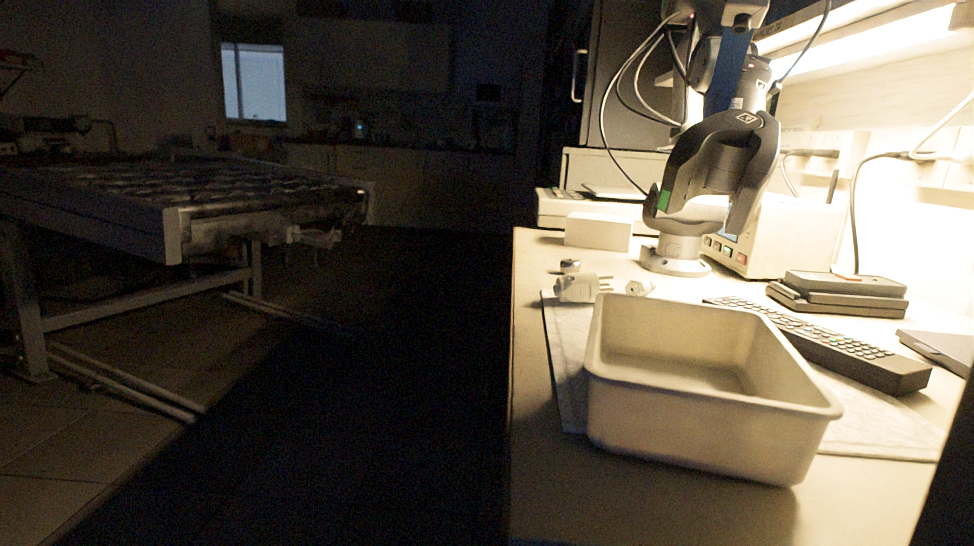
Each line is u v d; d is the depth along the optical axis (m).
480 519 1.319
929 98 0.747
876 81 0.861
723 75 0.509
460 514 1.332
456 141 5.236
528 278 0.689
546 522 0.246
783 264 0.734
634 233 1.122
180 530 1.221
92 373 1.813
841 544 0.244
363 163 4.759
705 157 0.510
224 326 2.468
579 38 1.633
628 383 0.274
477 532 1.275
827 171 0.931
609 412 0.287
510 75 5.050
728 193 0.546
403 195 4.823
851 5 0.537
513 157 4.681
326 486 1.404
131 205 1.438
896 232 0.792
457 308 2.952
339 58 4.772
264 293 2.995
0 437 1.523
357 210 2.199
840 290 0.615
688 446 0.281
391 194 4.826
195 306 2.712
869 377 0.410
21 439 1.520
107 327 2.368
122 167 1.984
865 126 0.880
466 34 4.967
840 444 0.326
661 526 0.248
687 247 0.760
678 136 0.776
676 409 0.275
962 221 0.678
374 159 4.744
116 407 1.721
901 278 0.775
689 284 0.713
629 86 1.355
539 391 0.376
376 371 2.104
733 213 0.469
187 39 3.309
